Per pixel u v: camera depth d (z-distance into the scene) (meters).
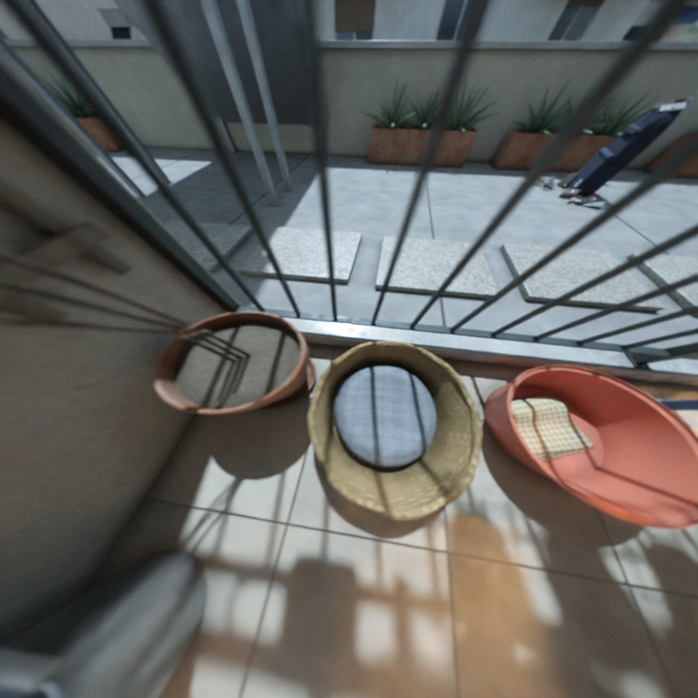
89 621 0.222
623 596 0.325
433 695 0.273
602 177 1.217
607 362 0.509
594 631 0.305
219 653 0.291
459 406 0.410
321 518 0.379
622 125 1.385
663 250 0.223
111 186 0.239
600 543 0.361
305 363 0.344
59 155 0.202
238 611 0.314
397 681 0.279
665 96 1.346
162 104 1.707
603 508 0.302
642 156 1.634
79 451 0.282
